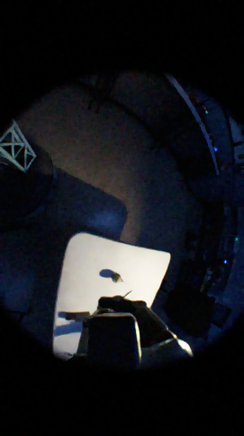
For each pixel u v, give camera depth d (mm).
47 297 567
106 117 803
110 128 854
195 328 429
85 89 556
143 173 1161
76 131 653
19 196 309
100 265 276
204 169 1455
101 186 868
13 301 357
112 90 611
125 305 97
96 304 265
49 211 625
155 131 1230
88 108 645
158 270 451
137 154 1098
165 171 1456
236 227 2094
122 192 1000
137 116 1005
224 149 920
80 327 221
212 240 2867
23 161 281
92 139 760
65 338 177
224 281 1941
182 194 1839
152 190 1262
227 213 2483
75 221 754
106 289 288
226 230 2425
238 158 876
